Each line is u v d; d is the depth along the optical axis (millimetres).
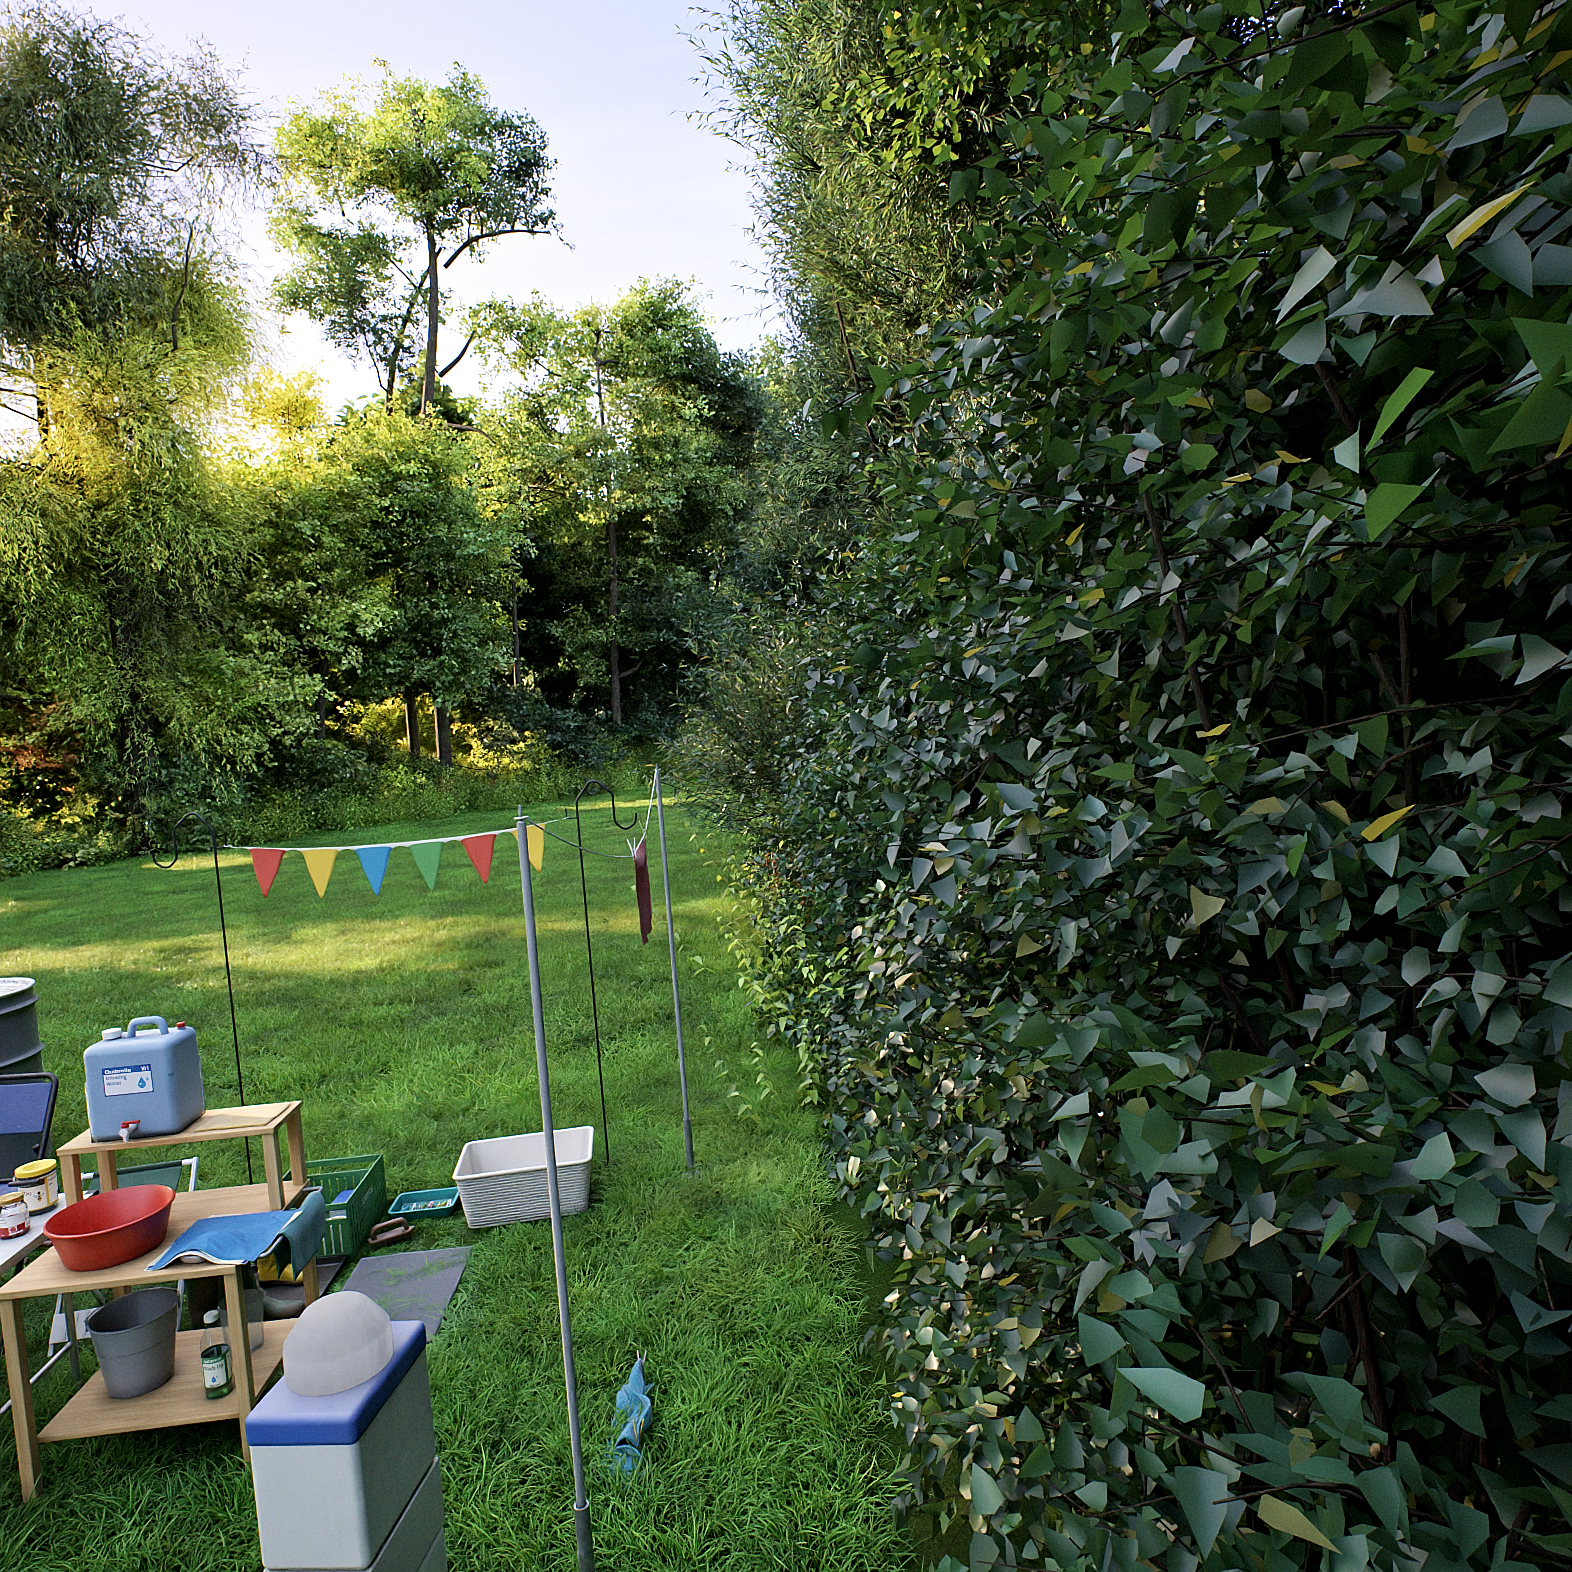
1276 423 1702
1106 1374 2091
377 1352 1442
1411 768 1365
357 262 28791
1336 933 1148
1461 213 950
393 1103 5329
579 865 14467
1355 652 1615
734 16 10079
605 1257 3553
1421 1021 918
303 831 24054
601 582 35464
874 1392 2791
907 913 2124
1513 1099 776
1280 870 1157
